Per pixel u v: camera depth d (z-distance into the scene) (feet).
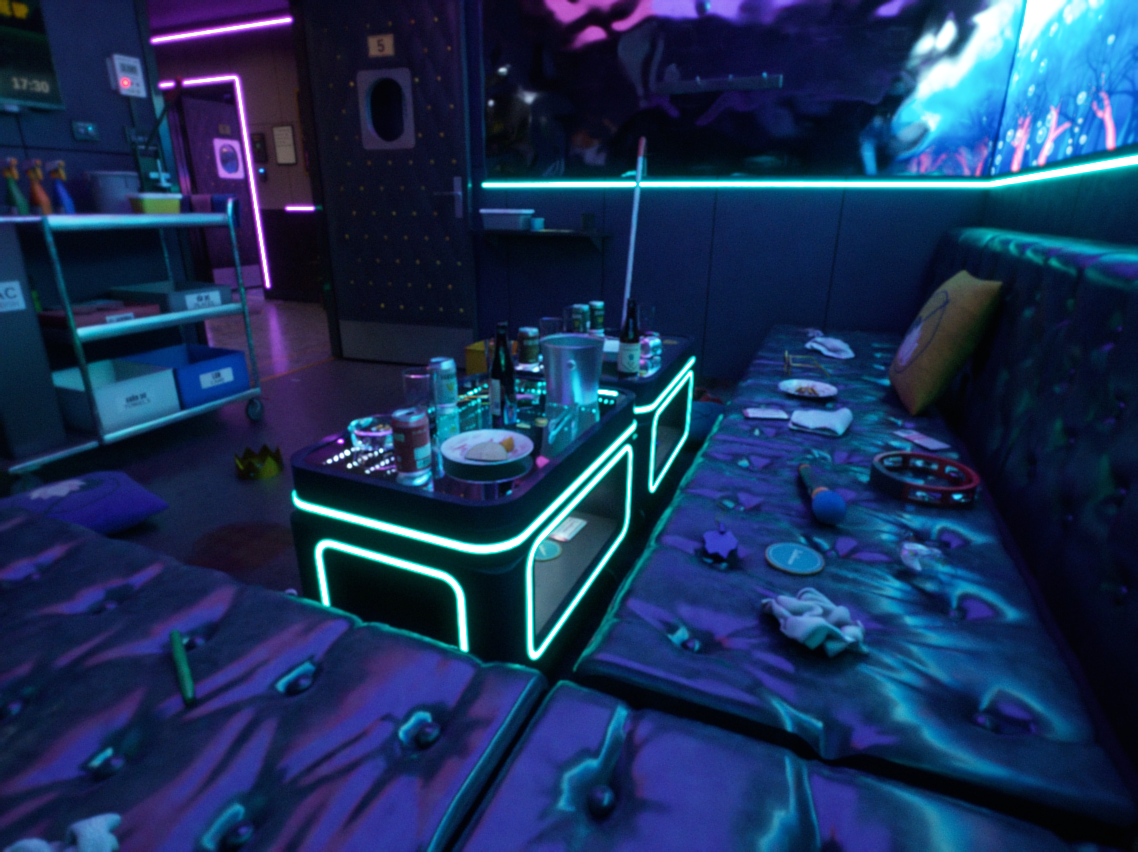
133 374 8.637
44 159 7.896
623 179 10.578
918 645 2.696
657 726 2.278
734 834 1.871
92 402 7.259
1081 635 2.855
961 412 5.751
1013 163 7.474
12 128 7.532
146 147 8.529
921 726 2.274
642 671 2.544
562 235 10.575
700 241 10.413
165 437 8.900
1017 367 4.585
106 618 2.822
